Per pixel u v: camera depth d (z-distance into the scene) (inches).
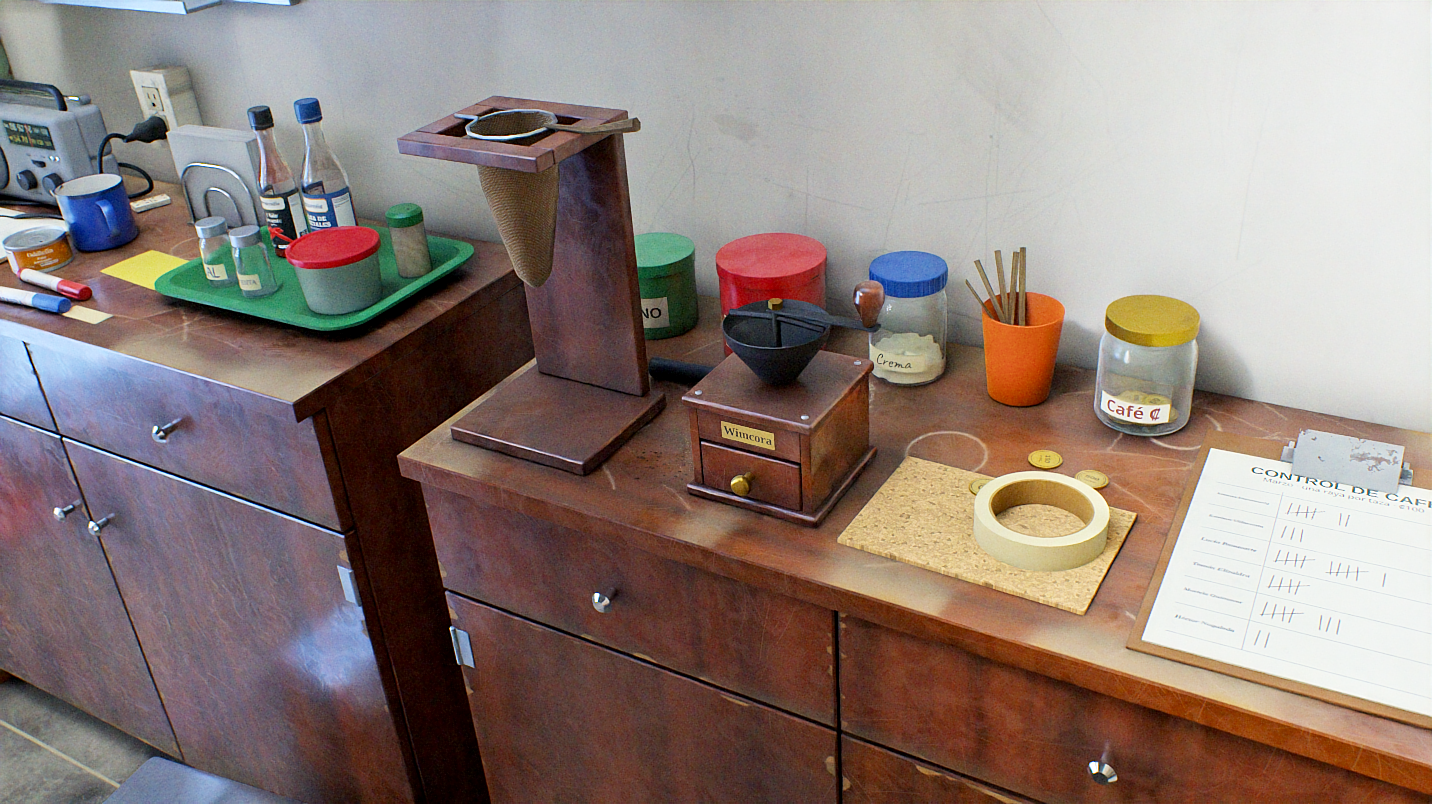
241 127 68.81
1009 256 48.72
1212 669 34.00
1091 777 36.41
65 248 63.56
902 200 49.98
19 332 57.99
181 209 69.81
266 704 64.53
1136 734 35.95
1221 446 43.35
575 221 45.60
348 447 52.41
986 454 44.14
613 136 42.95
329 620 57.21
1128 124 44.02
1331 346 43.97
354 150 65.01
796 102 50.39
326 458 51.48
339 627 57.04
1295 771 33.75
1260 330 45.00
